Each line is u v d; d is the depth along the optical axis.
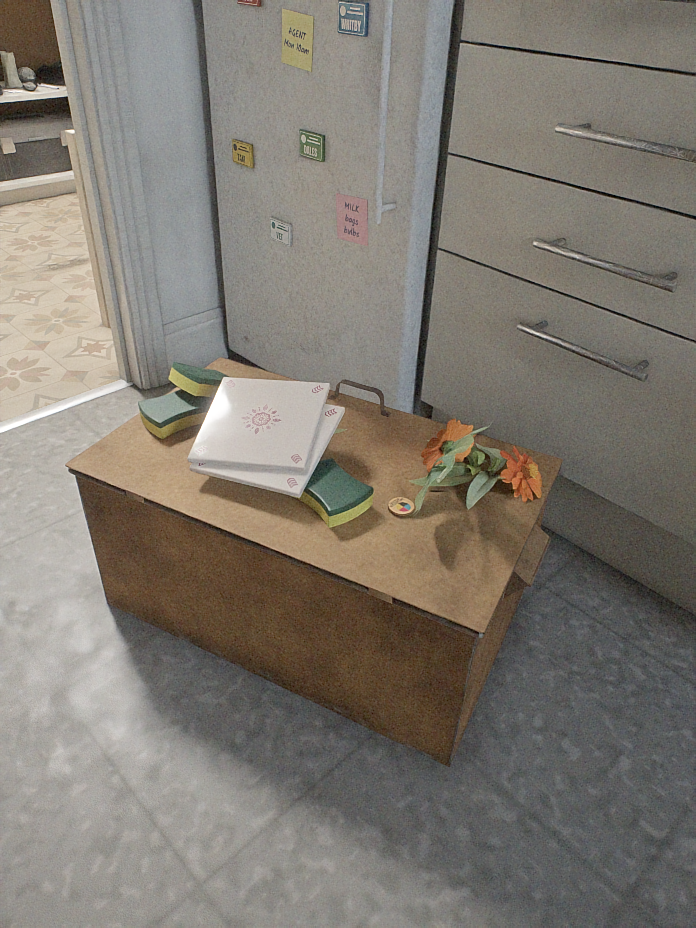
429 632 0.761
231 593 0.900
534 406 1.110
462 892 0.762
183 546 0.894
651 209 0.859
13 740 0.885
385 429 1.003
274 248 1.378
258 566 0.842
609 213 0.899
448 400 1.244
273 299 1.448
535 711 0.947
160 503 0.855
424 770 0.873
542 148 0.930
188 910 0.738
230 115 1.315
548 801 0.847
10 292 1.975
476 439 0.992
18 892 0.746
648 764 0.891
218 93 1.315
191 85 1.343
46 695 0.939
